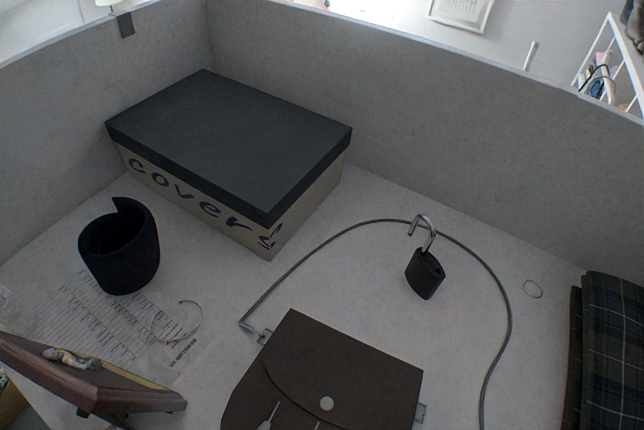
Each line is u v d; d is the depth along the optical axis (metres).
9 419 1.629
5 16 2.838
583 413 0.321
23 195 0.431
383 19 2.417
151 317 0.409
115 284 0.390
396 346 0.404
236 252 0.480
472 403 0.363
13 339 0.223
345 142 0.505
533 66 2.077
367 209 0.549
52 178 0.461
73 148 0.471
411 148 0.532
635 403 0.308
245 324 0.404
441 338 0.413
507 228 0.527
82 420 0.325
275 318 0.420
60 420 0.322
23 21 3.031
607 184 0.398
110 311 0.410
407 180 0.576
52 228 0.487
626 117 0.342
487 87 0.412
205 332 0.402
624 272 0.454
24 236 0.455
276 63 0.566
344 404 0.319
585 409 0.323
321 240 0.503
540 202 0.468
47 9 3.190
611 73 1.287
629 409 0.305
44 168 0.444
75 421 0.324
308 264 0.474
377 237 0.512
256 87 0.625
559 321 0.433
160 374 0.366
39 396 0.335
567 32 1.844
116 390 0.226
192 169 0.425
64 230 0.486
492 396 0.368
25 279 0.428
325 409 0.313
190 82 0.567
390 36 0.438
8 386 1.555
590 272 0.436
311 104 0.582
